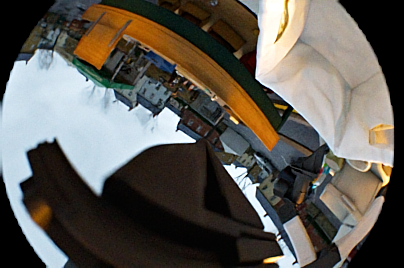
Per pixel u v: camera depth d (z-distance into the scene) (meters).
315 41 0.081
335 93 0.094
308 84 0.128
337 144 0.101
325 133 0.120
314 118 0.130
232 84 0.533
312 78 0.119
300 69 0.124
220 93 0.543
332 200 0.278
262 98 0.630
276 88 0.159
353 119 0.058
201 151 0.057
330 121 0.107
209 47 0.465
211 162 0.056
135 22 0.301
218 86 0.527
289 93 0.146
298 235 0.148
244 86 0.581
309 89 0.129
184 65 0.459
